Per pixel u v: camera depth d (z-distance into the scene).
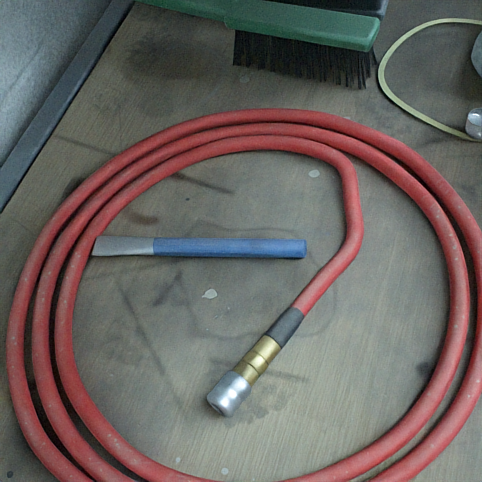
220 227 0.632
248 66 0.748
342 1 0.755
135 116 0.732
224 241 0.601
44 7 0.811
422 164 0.621
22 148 0.731
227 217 0.637
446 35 0.733
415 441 0.497
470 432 0.495
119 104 0.746
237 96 0.726
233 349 0.560
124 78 0.769
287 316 0.547
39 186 0.694
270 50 0.760
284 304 0.577
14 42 0.772
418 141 0.656
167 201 0.659
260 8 0.703
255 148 0.672
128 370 0.563
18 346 0.576
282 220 0.626
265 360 0.532
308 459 0.501
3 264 0.644
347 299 0.571
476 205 0.605
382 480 0.471
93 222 0.638
